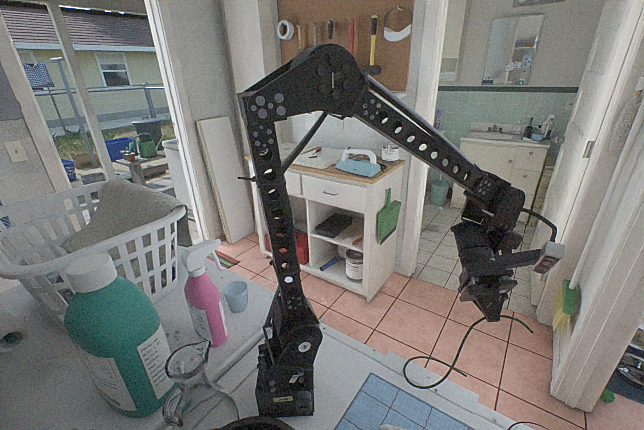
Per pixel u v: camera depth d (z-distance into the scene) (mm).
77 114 4999
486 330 1852
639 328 1754
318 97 338
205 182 2726
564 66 2790
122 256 689
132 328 490
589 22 2600
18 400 582
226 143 2695
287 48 2218
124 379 498
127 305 499
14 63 1600
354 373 607
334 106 348
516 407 1434
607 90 1455
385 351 1736
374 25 1775
